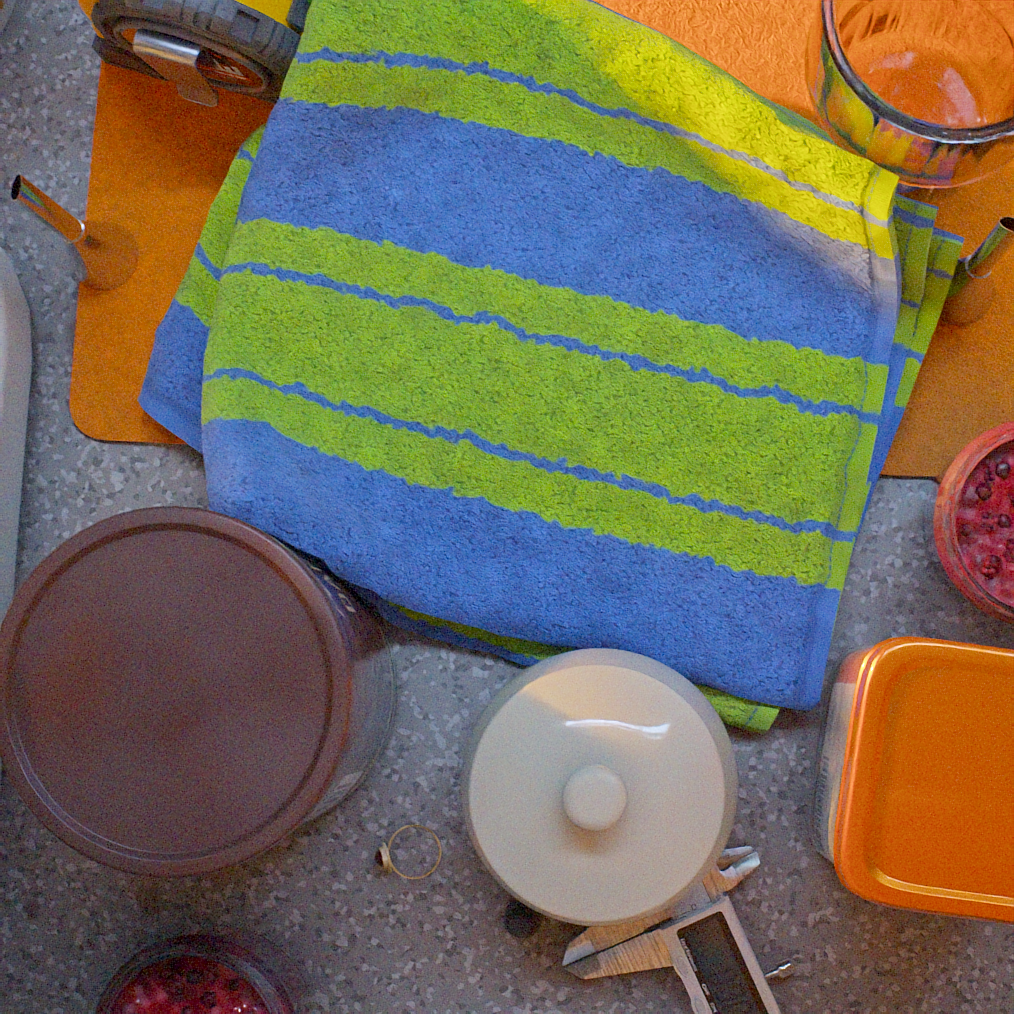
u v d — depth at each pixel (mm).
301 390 632
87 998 643
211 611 537
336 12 607
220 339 630
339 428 634
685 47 625
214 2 601
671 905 605
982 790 533
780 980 638
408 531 634
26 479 669
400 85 627
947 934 639
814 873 643
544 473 632
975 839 531
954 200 672
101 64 687
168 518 540
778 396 632
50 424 672
